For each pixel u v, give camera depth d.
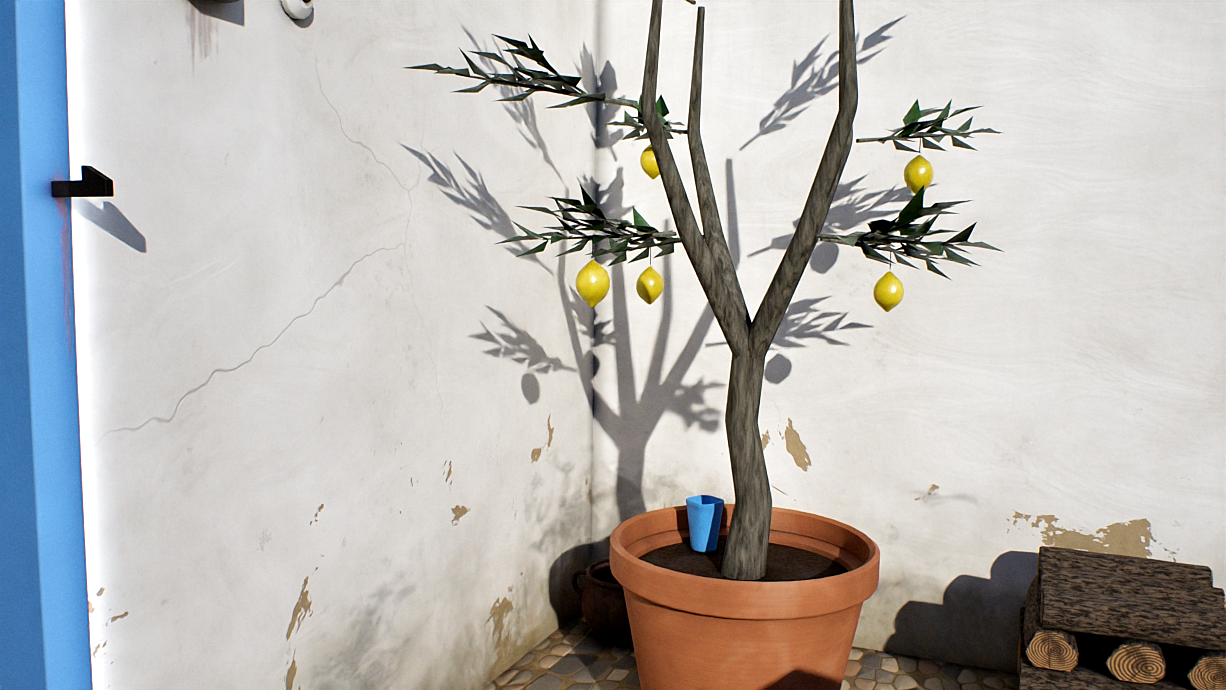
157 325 1.221
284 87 1.409
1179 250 1.967
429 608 1.850
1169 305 1.983
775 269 2.301
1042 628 1.763
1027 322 2.094
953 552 2.200
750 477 1.701
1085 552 2.002
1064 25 2.012
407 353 1.737
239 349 1.357
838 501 2.292
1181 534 2.012
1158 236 1.980
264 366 1.405
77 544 1.129
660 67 2.368
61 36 1.072
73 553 1.124
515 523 2.155
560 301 2.306
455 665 1.950
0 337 1.076
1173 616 1.682
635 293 2.446
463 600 1.967
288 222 1.435
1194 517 2.000
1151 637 1.693
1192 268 1.960
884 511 2.252
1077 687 1.737
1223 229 1.933
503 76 1.468
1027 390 2.106
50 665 1.103
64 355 1.100
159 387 1.229
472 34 1.876
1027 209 2.072
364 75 1.578
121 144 1.154
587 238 1.545
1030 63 2.044
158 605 1.245
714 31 2.307
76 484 1.124
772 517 1.946
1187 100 1.937
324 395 1.534
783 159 2.270
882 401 2.231
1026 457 2.120
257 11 1.349
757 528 1.706
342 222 1.550
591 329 2.483
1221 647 1.652
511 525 2.139
